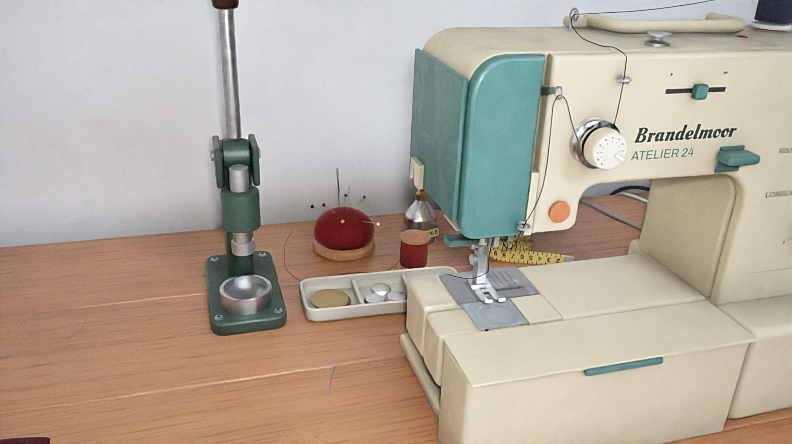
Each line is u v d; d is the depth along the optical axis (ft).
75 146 2.509
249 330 2.067
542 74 1.348
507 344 1.563
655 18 2.982
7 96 2.378
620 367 1.516
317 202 2.878
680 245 1.877
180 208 2.718
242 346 2.013
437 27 2.718
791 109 1.563
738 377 1.687
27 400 1.763
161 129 2.573
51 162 2.508
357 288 2.265
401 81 2.767
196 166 2.668
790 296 1.814
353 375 1.911
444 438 1.631
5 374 1.854
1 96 2.373
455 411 1.538
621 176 1.502
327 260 2.517
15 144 2.448
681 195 1.856
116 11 2.368
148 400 1.783
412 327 1.807
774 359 1.703
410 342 1.963
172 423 1.709
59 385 1.822
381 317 2.183
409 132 2.868
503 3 2.756
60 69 2.391
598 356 1.535
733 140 1.551
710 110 1.498
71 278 2.328
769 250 1.729
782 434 1.760
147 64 2.466
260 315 2.083
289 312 2.189
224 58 1.937
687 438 1.724
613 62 1.380
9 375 1.851
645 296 1.784
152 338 2.031
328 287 2.307
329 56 2.642
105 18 2.367
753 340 1.621
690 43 1.535
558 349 1.553
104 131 2.517
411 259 2.429
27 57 2.347
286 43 2.576
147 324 2.096
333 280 2.308
